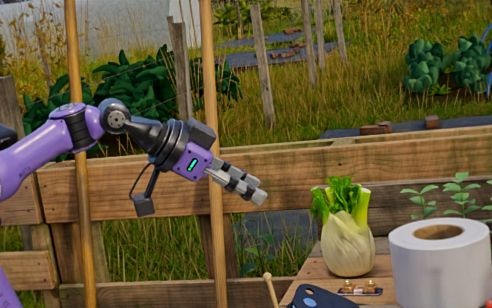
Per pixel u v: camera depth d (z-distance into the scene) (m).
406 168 1.650
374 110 7.945
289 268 3.865
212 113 1.743
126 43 25.113
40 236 1.957
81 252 1.837
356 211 1.401
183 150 1.011
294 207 1.737
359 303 1.309
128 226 4.845
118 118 0.985
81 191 1.832
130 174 1.829
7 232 4.895
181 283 1.857
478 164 1.608
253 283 1.805
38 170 1.897
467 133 1.708
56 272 1.982
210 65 1.751
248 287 1.810
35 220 1.927
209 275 1.853
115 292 1.910
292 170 1.719
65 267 1.957
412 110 7.424
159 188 1.816
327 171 1.698
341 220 1.410
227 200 1.777
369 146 1.661
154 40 22.932
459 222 1.301
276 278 1.794
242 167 1.749
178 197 1.808
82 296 1.939
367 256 1.406
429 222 1.324
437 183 1.567
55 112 0.980
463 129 1.710
